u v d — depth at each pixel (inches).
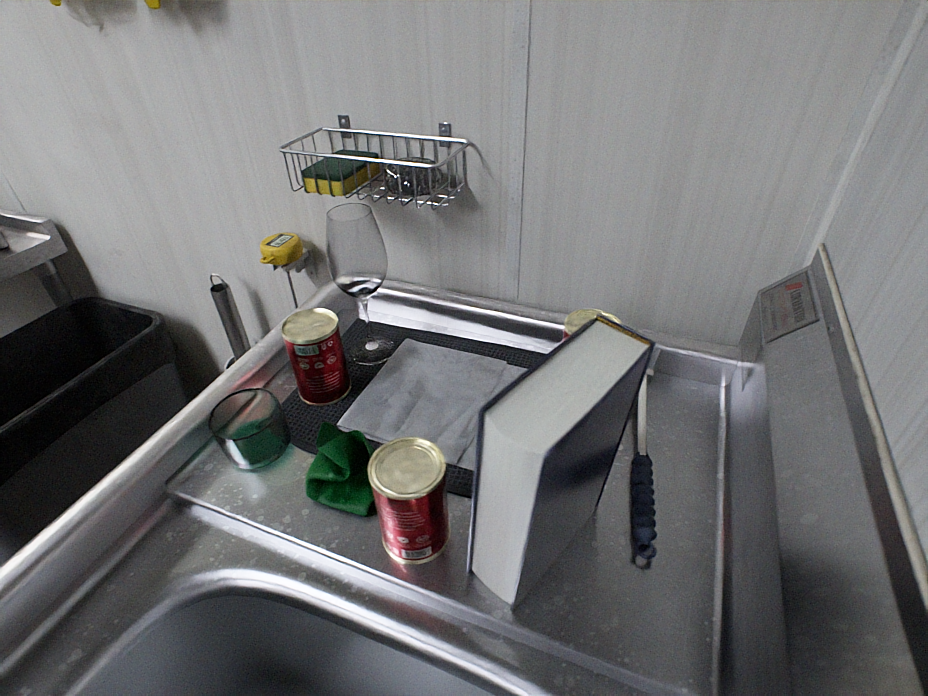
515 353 31.34
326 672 24.92
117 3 31.90
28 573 19.19
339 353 27.17
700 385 28.89
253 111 32.79
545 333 31.25
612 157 26.37
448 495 23.58
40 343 46.81
